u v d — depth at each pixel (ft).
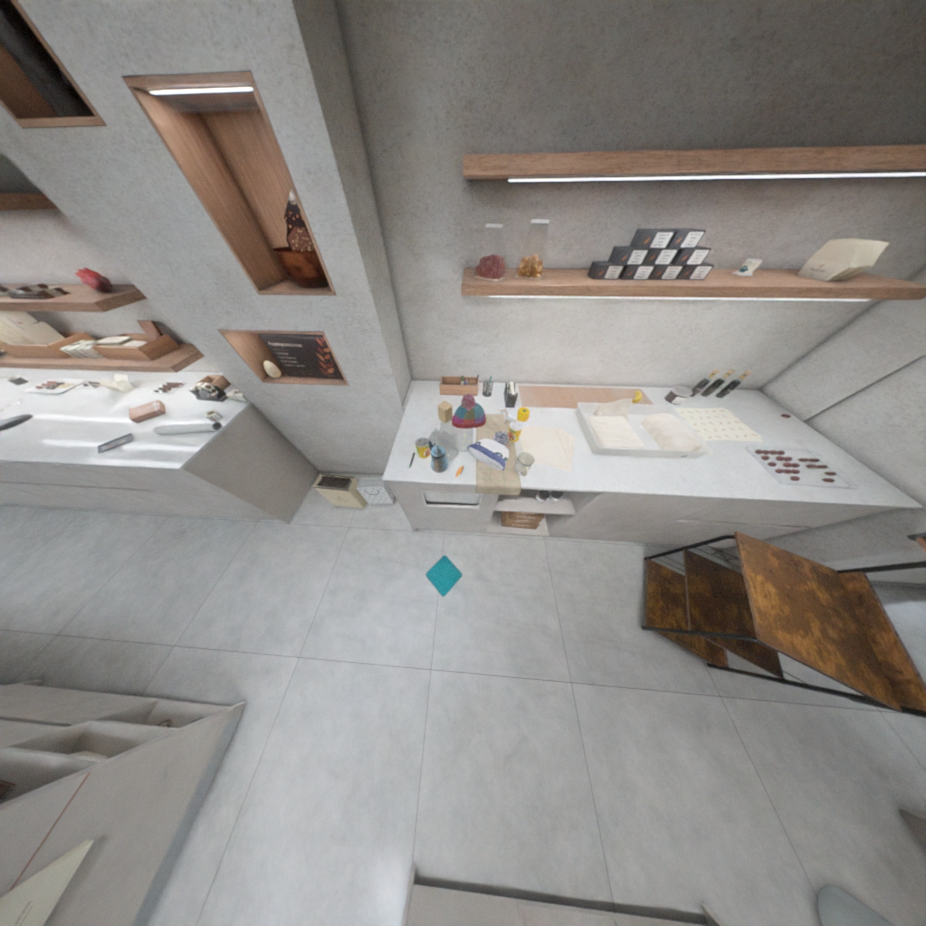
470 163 2.149
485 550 5.704
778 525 4.217
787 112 2.356
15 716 3.080
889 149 1.944
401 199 3.037
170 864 3.018
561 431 4.223
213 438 4.237
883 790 3.386
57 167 2.302
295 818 3.275
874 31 2.018
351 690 4.115
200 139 2.381
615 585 5.174
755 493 3.340
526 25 2.092
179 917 2.832
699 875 2.978
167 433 4.230
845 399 3.915
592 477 3.551
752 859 3.046
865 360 3.707
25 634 4.683
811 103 2.308
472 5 2.037
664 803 3.330
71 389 5.304
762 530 4.396
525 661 4.350
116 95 1.940
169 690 4.135
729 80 2.239
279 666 4.333
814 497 3.288
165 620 4.818
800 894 2.893
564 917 2.663
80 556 5.692
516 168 2.156
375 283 3.170
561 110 2.430
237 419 4.695
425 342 4.649
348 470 7.193
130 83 1.886
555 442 4.034
